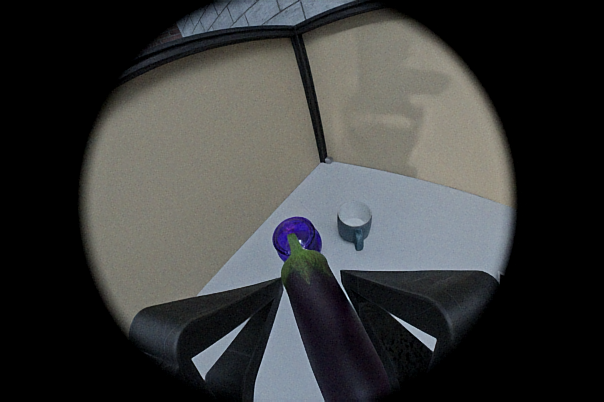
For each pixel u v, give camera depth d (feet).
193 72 0.747
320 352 0.179
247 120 1.203
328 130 1.911
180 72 0.689
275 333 0.938
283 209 1.843
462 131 0.922
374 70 1.067
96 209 0.555
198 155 0.998
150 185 0.799
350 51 1.048
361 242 1.014
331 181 1.958
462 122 0.878
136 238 0.790
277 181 1.745
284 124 1.535
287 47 1.176
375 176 1.791
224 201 1.296
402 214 1.325
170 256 1.022
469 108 0.768
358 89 1.292
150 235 0.868
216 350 0.898
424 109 1.039
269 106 1.315
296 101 1.544
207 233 1.249
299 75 1.432
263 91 1.205
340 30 0.937
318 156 2.249
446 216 1.145
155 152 0.767
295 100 1.528
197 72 0.765
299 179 2.065
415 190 1.462
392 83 1.060
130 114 0.577
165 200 0.904
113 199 0.631
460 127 0.915
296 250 0.305
